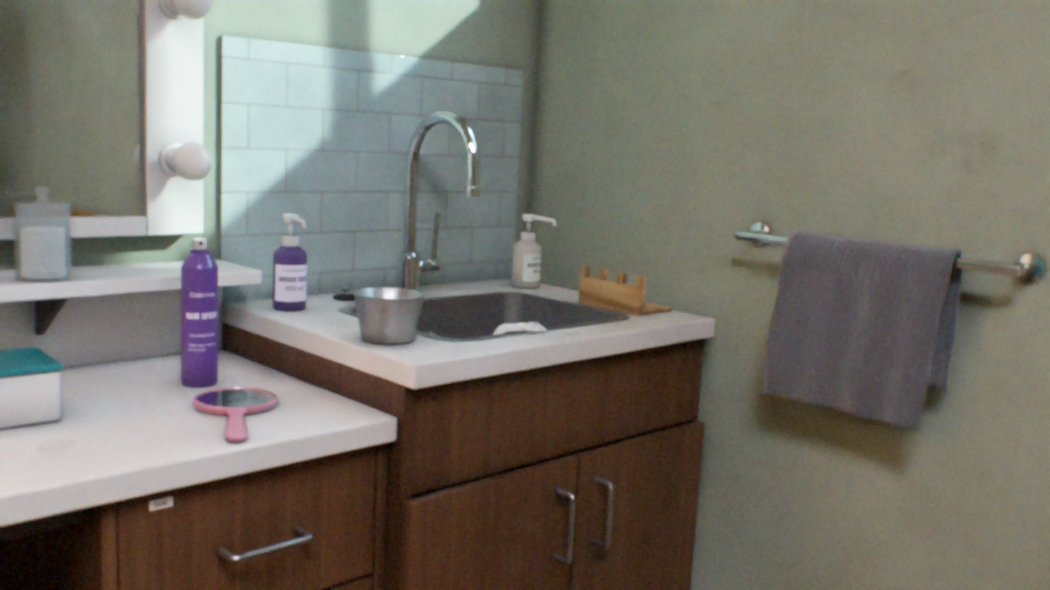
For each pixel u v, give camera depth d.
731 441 1.885
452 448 1.445
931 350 1.514
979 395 1.548
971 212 1.536
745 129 1.813
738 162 1.828
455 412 1.438
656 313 1.850
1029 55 1.460
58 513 1.069
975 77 1.517
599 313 1.836
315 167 1.815
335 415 1.369
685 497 1.854
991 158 1.509
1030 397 1.494
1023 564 1.520
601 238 2.081
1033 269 1.469
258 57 1.703
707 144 1.874
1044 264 1.463
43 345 1.519
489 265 2.154
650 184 1.978
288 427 1.304
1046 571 1.496
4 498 1.027
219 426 1.293
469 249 2.107
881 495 1.677
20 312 1.488
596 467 1.656
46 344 1.522
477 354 1.429
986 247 1.524
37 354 1.307
